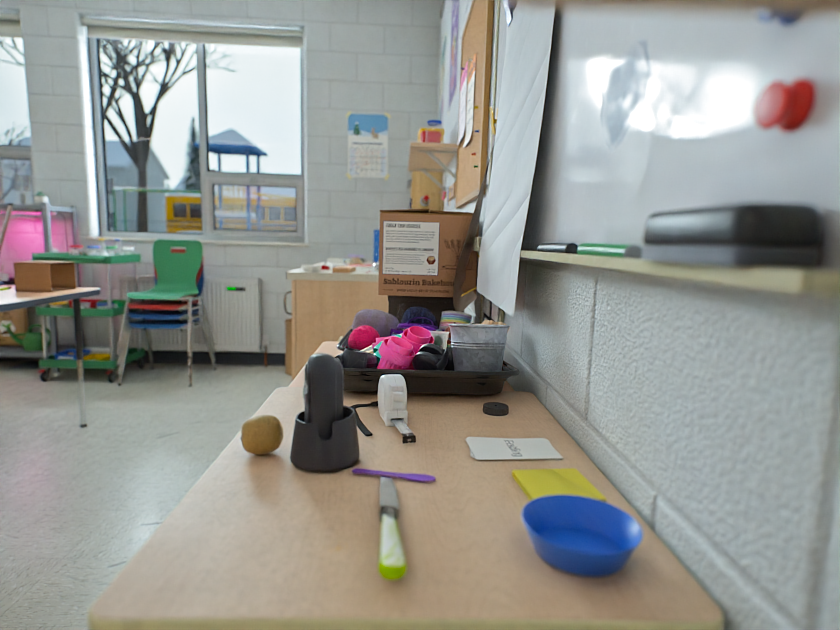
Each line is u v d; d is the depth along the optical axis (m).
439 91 3.989
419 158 2.806
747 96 0.385
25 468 2.391
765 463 0.378
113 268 4.260
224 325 4.253
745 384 0.401
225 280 4.199
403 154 4.210
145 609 0.394
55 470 2.376
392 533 0.469
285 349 4.134
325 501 0.559
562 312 0.847
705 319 0.454
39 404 3.267
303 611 0.395
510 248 0.977
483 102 1.619
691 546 0.469
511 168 1.070
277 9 4.042
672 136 0.488
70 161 4.143
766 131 0.364
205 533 0.494
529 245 1.015
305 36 4.076
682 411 0.487
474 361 0.923
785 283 0.281
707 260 0.336
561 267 0.872
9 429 2.851
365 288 2.523
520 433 0.776
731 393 0.417
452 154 2.650
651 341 0.549
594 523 0.512
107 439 2.741
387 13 4.069
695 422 0.466
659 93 0.515
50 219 3.880
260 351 4.386
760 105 0.344
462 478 0.622
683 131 0.469
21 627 1.445
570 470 0.636
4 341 4.169
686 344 0.483
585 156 0.717
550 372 0.906
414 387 0.922
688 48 0.466
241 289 4.206
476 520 0.529
